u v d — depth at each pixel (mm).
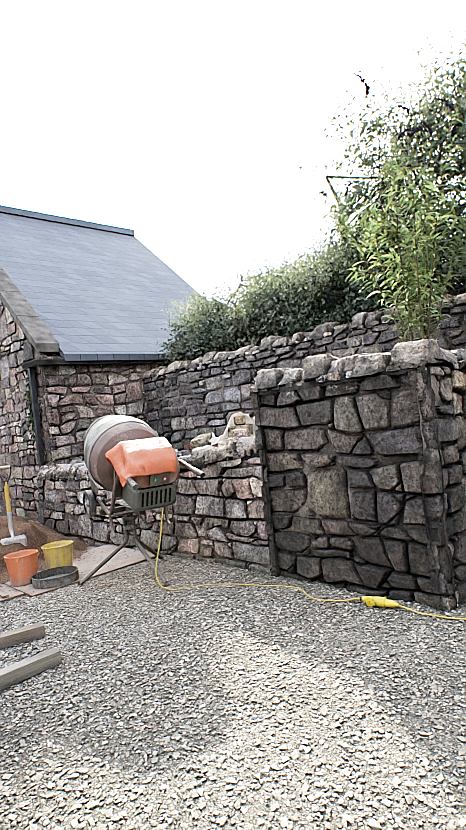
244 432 4392
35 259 9685
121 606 3601
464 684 2169
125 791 1768
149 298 10234
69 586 4219
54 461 7331
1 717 2324
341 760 1803
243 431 4391
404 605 3079
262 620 3087
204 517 4508
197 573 4166
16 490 8443
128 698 2369
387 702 2112
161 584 3983
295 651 2631
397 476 3089
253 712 2154
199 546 4561
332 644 2677
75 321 8287
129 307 9521
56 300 8637
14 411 8214
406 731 1918
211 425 7258
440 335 4788
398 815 1539
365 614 2989
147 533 5080
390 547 3145
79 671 2696
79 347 7672
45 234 10944
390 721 1985
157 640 2973
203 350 8124
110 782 1816
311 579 3683
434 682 2215
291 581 3715
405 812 1547
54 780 1866
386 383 3079
